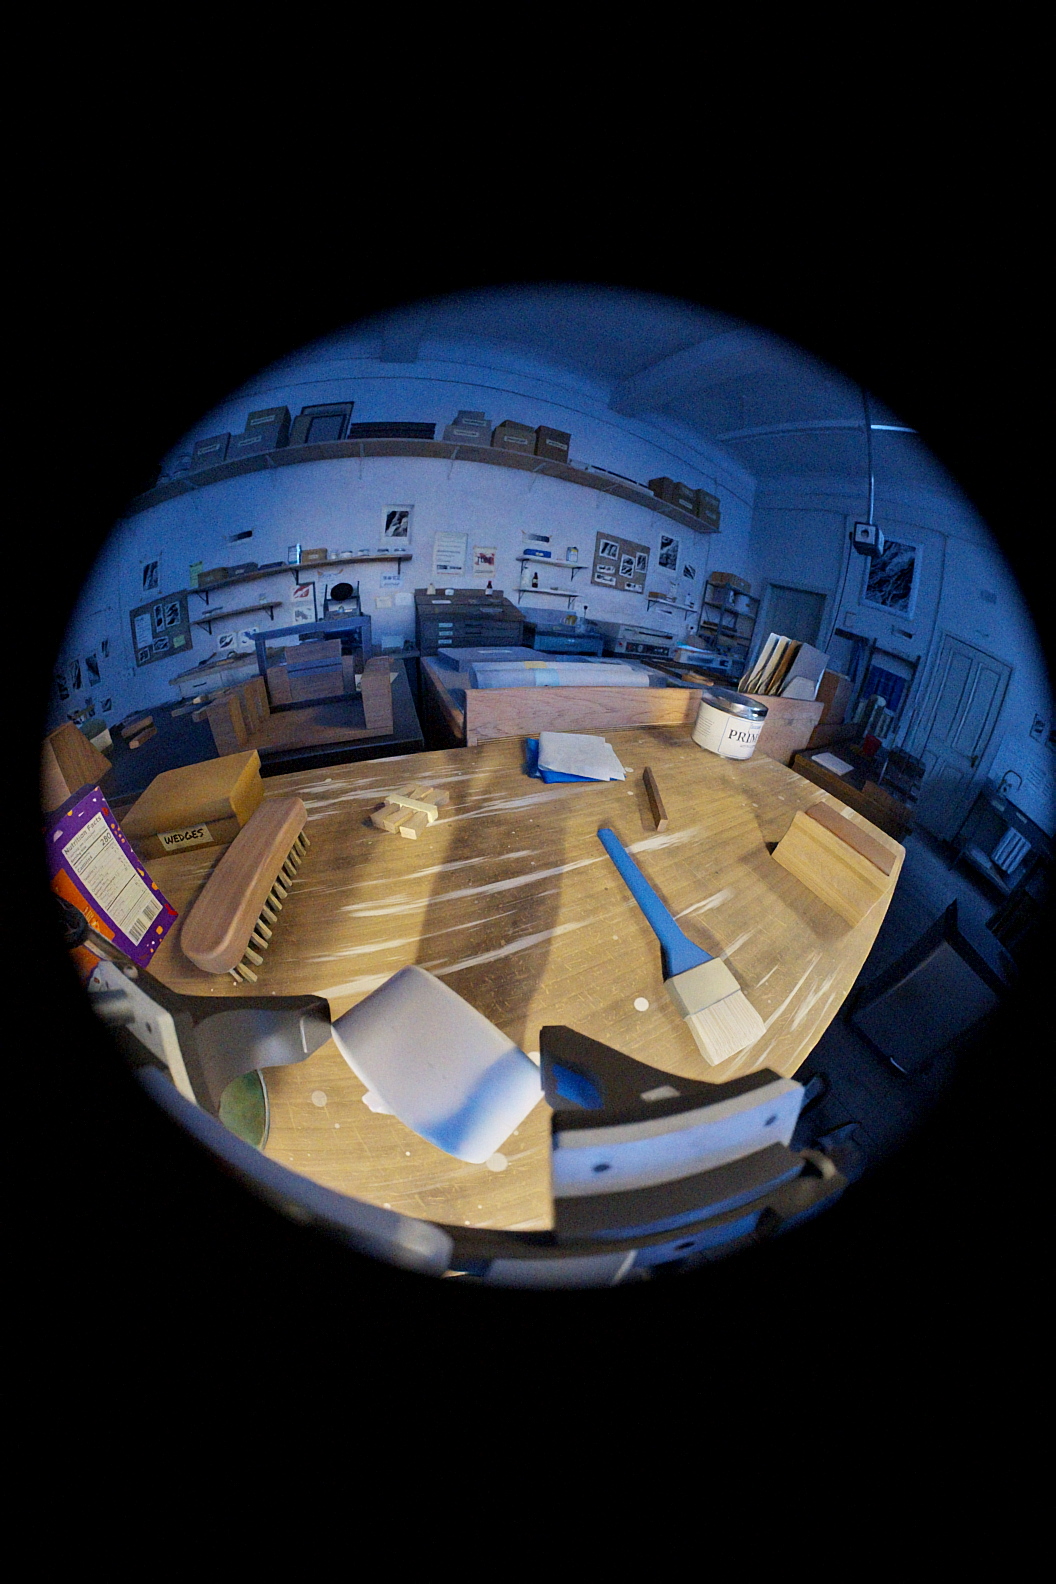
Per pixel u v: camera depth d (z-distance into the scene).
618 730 0.604
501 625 2.297
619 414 1.886
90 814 0.063
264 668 0.431
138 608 0.962
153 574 0.929
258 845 0.177
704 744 0.530
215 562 1.282
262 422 0.674
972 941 0.349
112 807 0.207
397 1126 0.088
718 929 0.217
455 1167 0.075
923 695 1.957
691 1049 0.137
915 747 2.163
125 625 0.935
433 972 0.172
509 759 0.425
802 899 0.242
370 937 0.183
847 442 1.076
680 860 0.285
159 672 1.378
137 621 1.011
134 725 0.356
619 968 0.188
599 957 0.195
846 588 2.451
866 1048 0.599
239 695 0.357
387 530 1.920
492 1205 0.060
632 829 0.320
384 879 0.229
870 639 2.399
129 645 1.048
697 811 0.360
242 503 1.138
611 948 0.201
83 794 0.059
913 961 0.564
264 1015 0.060
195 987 0.103
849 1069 0.555
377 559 1.929
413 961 0.175
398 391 1.135
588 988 0.175
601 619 3.252
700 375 0.992
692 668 1.485
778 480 2.481
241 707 0.368
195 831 0.192
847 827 0.240
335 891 0.209
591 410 1.797
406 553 2.108
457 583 2.449
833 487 1.914
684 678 0.986
